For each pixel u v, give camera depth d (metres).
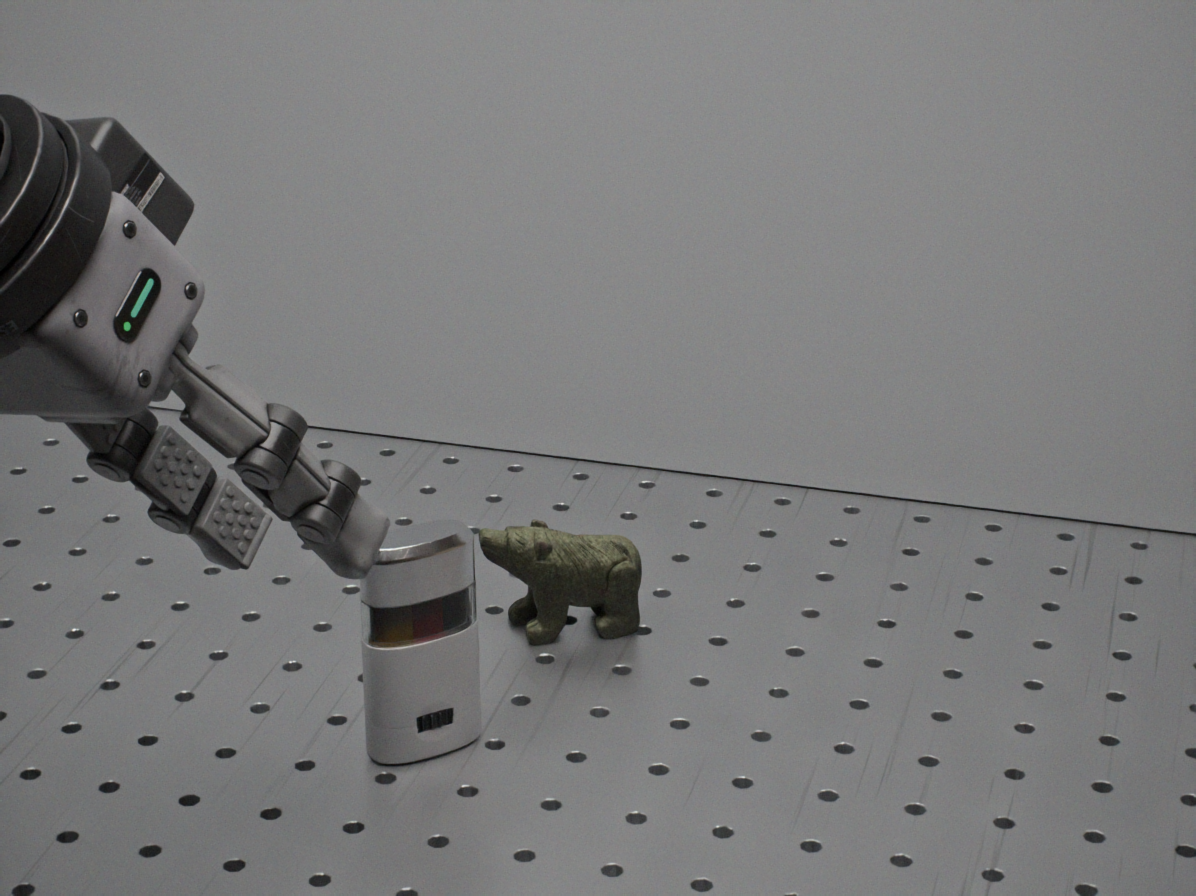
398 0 0.820
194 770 0.690
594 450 0.874
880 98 0.788
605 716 0.722
